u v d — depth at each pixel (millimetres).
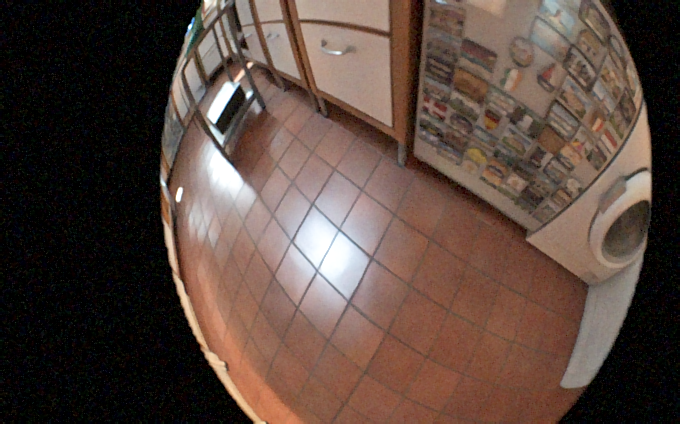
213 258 526
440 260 635
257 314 484
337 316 538
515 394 379
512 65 300
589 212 343
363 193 731
